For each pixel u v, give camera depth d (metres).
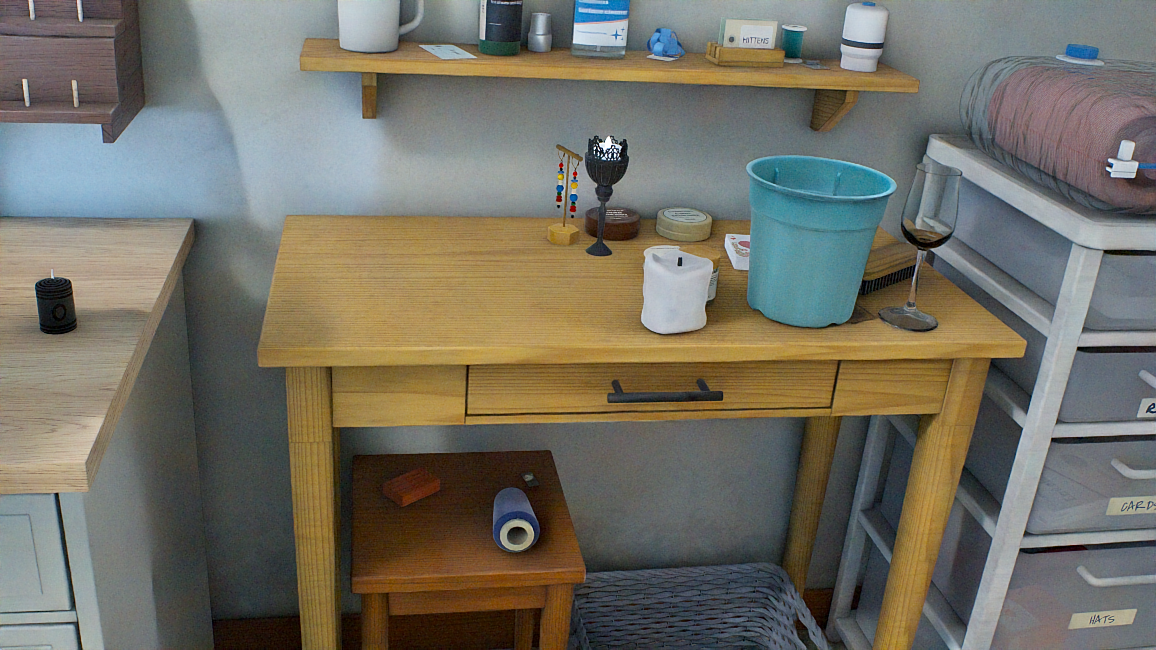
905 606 1.383
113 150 1.374
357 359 1.081
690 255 1.183
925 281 1.364
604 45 1.342
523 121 1.450
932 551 1.350
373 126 1.419
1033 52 1.531
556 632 1.346
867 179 1.229
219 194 1.421
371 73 1.292
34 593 0.942
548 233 1.405
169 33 1.328
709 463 1.727
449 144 1.446
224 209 1.430
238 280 1.473
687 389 1.195
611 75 1.317
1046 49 1.533
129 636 1.086
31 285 1.185
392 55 1.283
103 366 1.023
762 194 1.163
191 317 1.483
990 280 1.381
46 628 0.961
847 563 1.800
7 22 1.167
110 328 1.100
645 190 1.519
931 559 1.356
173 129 1.377
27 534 0.917
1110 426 1.302
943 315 1.263
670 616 1.828
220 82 1.363
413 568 1.274
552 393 1.169
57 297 1.064
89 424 0.924
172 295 1.350
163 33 1.327
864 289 1.298
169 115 1.369
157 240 1.338
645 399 1.145
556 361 1.120
